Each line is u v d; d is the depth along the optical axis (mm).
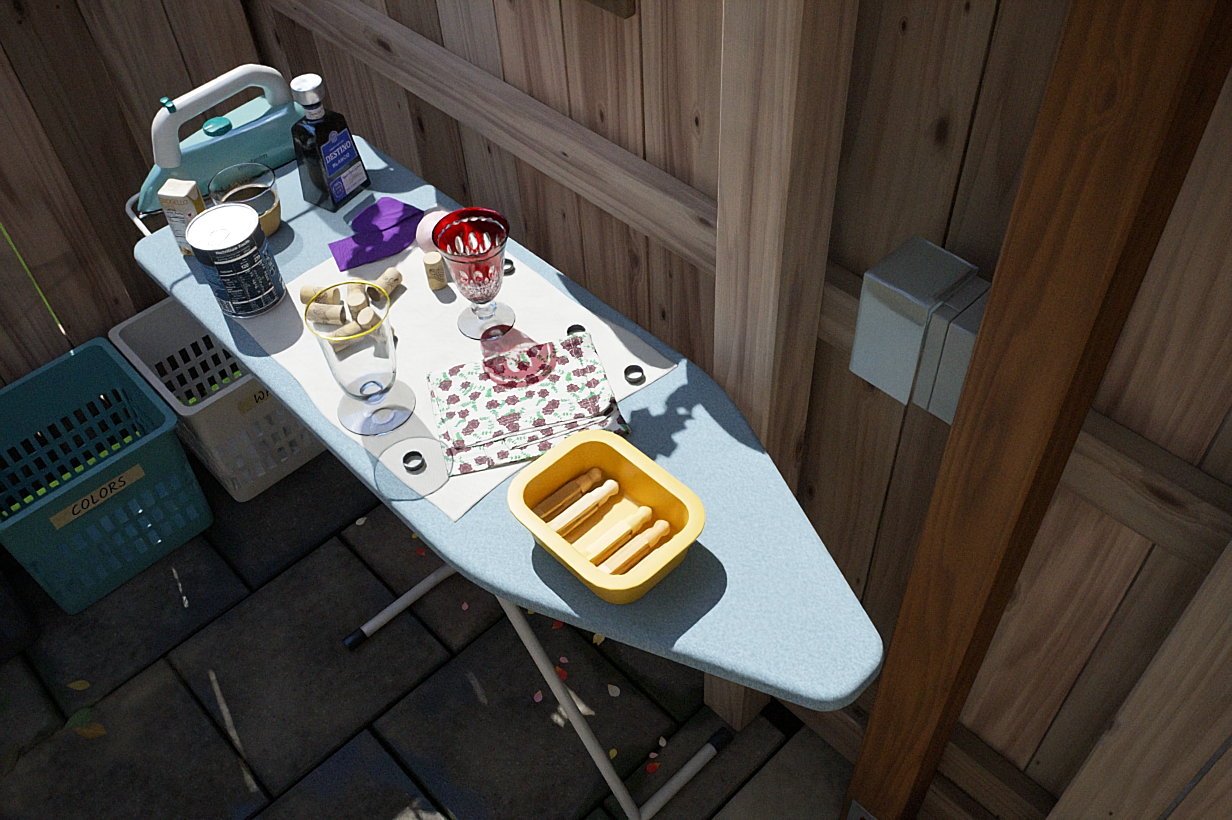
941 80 965
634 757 1860
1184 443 986
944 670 1265
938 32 939
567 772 1848
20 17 1786
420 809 1815
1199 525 977
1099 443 1014
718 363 1265
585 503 1102
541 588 1063
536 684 1962
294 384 1269
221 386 2438
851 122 1073
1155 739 1051
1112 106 719
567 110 1433
